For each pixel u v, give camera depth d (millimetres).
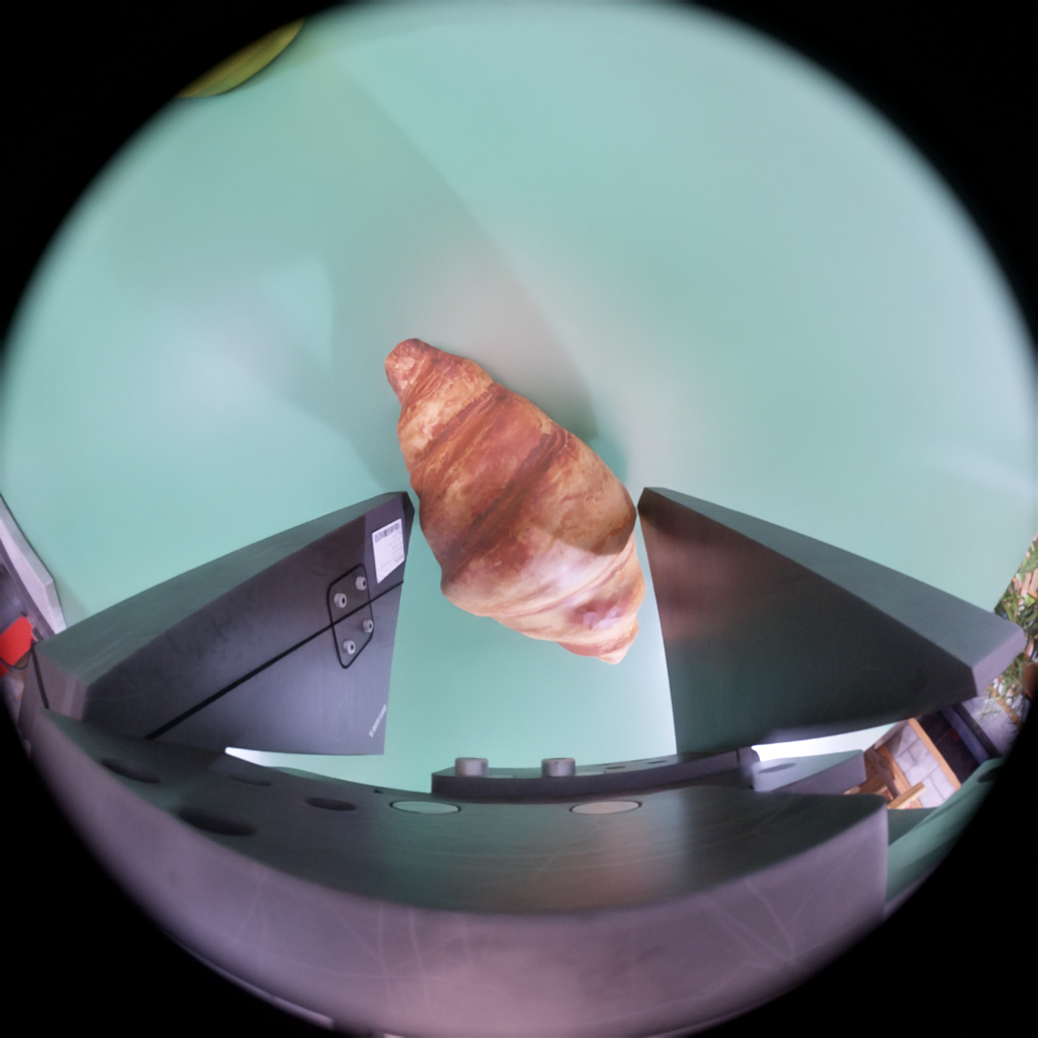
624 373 107
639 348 104
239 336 97
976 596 170
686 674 72
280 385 106
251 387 105
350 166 75
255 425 111
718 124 65
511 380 108
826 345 98
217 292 88
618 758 199
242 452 115
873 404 106
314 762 211
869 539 135
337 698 56
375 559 80
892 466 118
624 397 110
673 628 81
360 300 96
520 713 174
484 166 78
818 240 81
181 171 60
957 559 146
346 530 66
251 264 86
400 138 72
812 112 52
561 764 50
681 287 95
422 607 144
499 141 74
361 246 88
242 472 118
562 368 107
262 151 66
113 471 114
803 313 94
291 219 81
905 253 74
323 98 59
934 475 119
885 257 77
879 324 91
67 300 70
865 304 89
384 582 85
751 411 111
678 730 72
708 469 120
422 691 167
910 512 129
